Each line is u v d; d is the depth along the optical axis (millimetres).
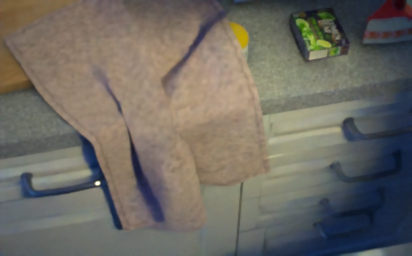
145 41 988
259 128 1004
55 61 974
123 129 934
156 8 1039
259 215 1315
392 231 1553
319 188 1262
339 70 995
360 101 1038
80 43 996
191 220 1080
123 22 1006
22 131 931
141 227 1247
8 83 957
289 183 1218
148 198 1082
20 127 935
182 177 983
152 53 985
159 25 1017
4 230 1159
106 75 957
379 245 1596
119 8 1015
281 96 965
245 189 1202
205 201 1209
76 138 942
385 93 1010
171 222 1090
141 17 1027
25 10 1047
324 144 1127
